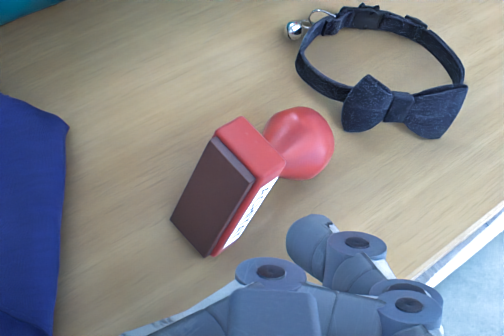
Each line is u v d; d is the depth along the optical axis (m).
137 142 0.305
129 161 0.299
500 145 0.391
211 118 0.328
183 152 0.313
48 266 0.247
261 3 0.378
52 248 0.252
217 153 0.256
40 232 0.251
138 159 0.301
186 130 0.319
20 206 0.255
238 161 0.257
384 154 0.358
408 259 0.330
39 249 0.248
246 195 0.263
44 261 0.247
